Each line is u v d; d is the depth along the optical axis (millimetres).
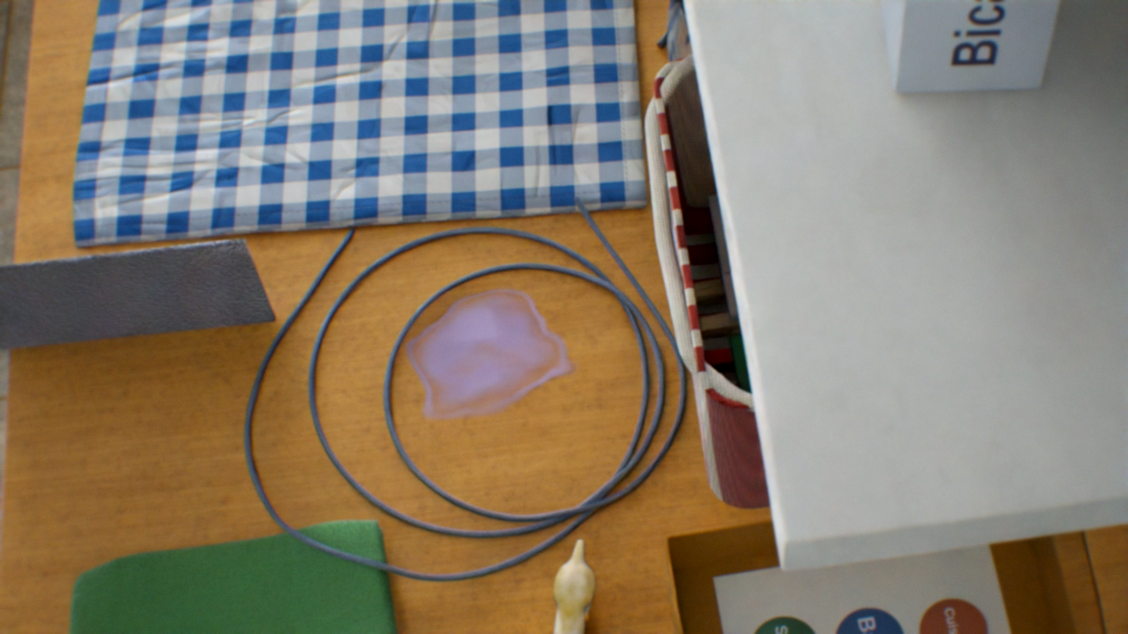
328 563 990
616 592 993
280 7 1211
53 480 1050
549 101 1152
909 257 573
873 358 556
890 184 587
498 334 1077
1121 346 552
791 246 578
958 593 972
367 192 1127
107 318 1073
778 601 978
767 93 608
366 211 1121
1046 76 604
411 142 1144
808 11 624
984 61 588
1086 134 592
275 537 1010
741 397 828
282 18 1206
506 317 1083
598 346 1069
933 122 598
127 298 1056
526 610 991
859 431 544
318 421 1054
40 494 1046
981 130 595
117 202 1138
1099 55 607
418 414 1055
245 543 1009
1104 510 533
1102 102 598
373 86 1169
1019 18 569
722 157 596
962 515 528
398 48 1184
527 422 1048
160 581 990
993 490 532
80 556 1024
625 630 982
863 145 595
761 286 571
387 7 1202
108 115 1175
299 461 1045
